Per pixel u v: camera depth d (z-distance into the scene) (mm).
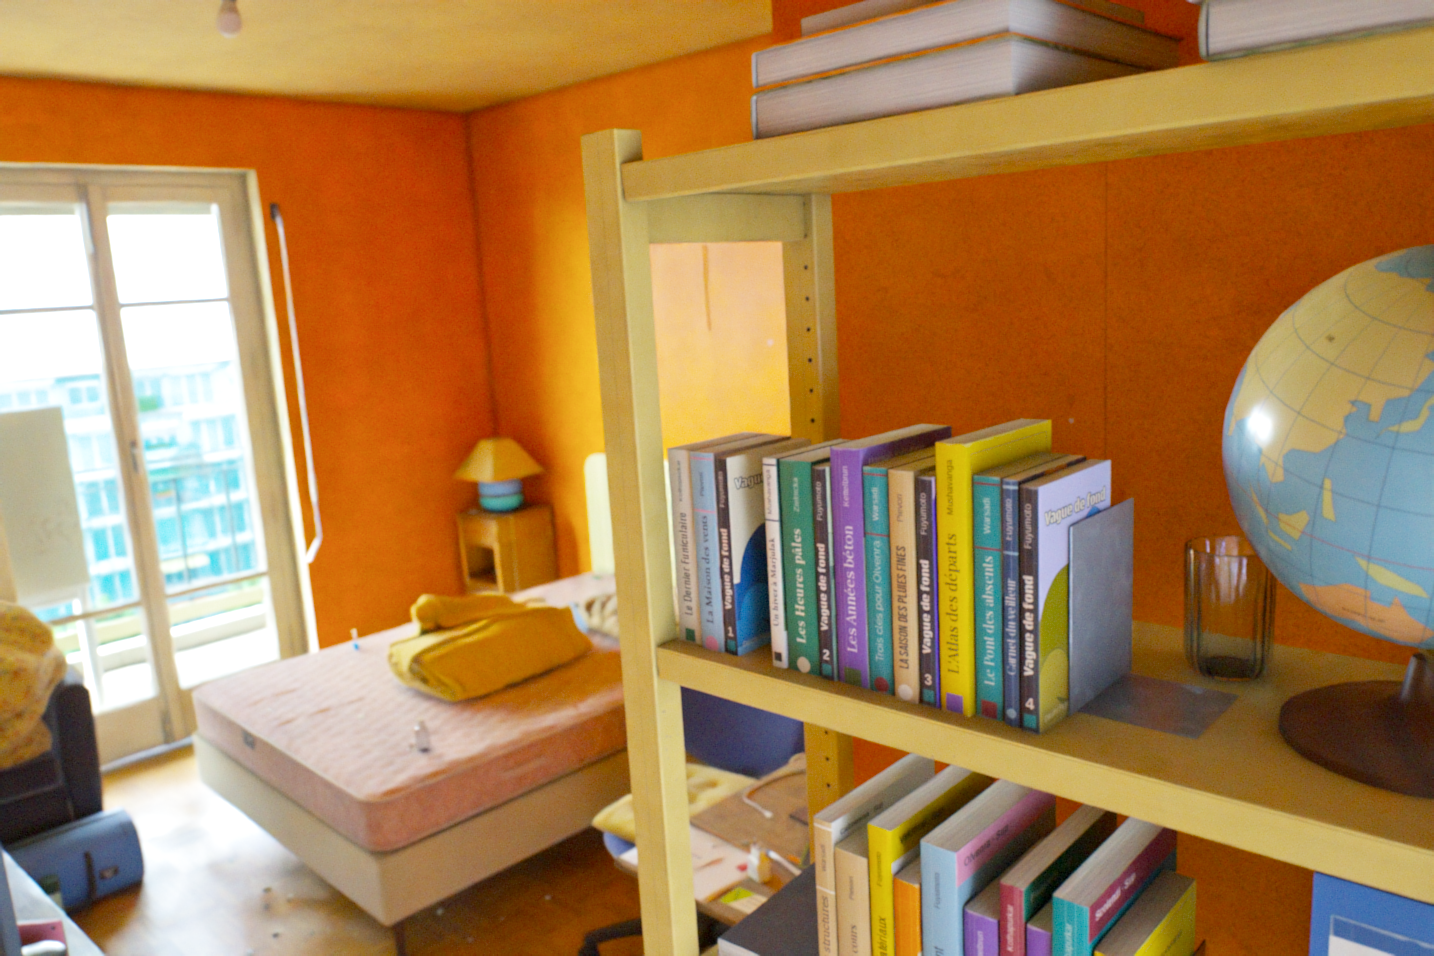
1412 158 824
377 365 5102
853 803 926
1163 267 968
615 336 931
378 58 4037
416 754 3185
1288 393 622
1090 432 1041
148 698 4566
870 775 1305
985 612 760
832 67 748
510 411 5521
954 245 1106
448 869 3079
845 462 819
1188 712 758
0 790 3440
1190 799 653
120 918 3336
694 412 4622
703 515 931
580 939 3101
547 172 5006
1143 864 808
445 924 3213
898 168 872
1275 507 634
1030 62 670
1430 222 824
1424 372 564
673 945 1023
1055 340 1050
